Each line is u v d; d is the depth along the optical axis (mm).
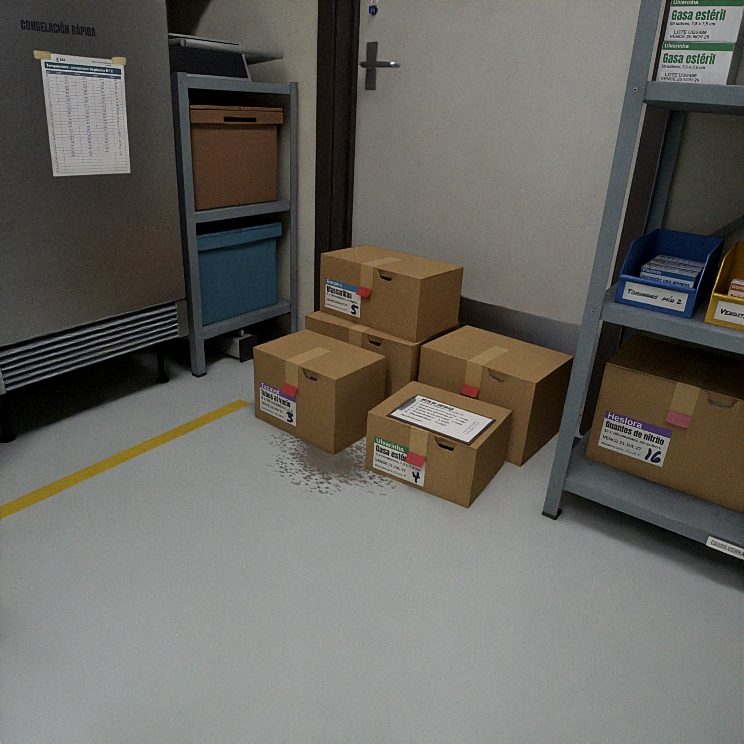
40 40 1282
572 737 887
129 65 1470
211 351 2237
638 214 1491
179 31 2273
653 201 1449
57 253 1463
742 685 978
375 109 1985
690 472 1286
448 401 1565
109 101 1456
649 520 1252
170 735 860
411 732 887
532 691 962
